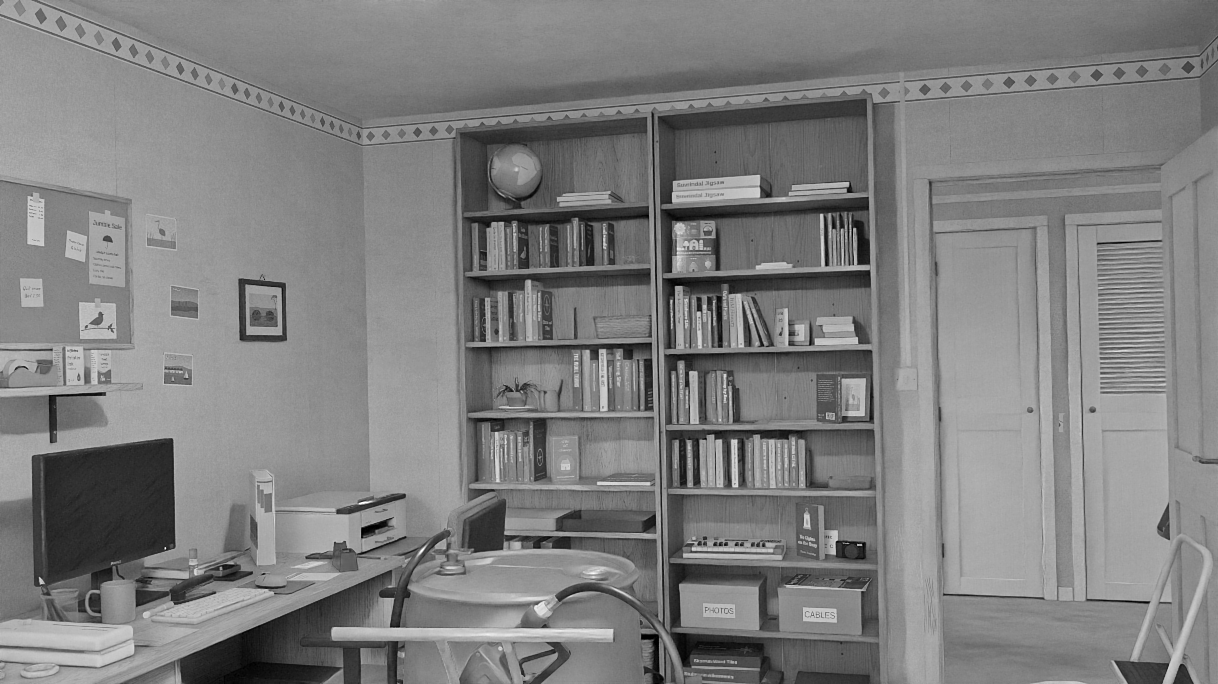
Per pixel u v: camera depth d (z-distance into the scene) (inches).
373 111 184.02
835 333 158.28
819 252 167.63
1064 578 232.48
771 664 169.69
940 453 239.44
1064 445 232.45
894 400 165.83
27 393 107.13
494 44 146.10
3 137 115.44
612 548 176.68
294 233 168.78
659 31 141.87
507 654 76.64
